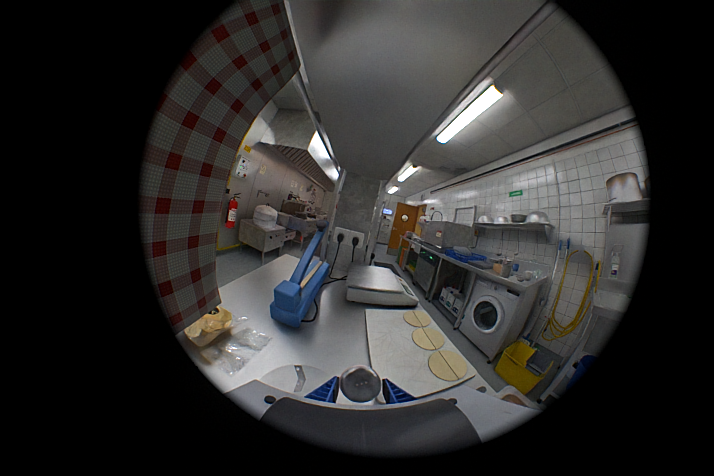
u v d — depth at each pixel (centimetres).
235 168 109.9
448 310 159.4
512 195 161.7
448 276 208.6
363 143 42.7
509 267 93.8
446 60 11.9
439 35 8.4
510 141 146.5
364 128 34.1
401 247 406.4
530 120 95.5
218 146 5.2
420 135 32.7
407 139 35.9
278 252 211.0
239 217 136.7
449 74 14.1
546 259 86.8
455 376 12.5
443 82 15.9
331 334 23.8
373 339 24.9
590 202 46.6
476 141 180.9
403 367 16.4
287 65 8.5
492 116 121.9
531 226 114.3
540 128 95.6
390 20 7.3
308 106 20.0
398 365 16.9
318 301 36.6
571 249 60.1
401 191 638.7
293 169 301.0
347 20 7.0
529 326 67.5
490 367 46.5
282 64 7.7
